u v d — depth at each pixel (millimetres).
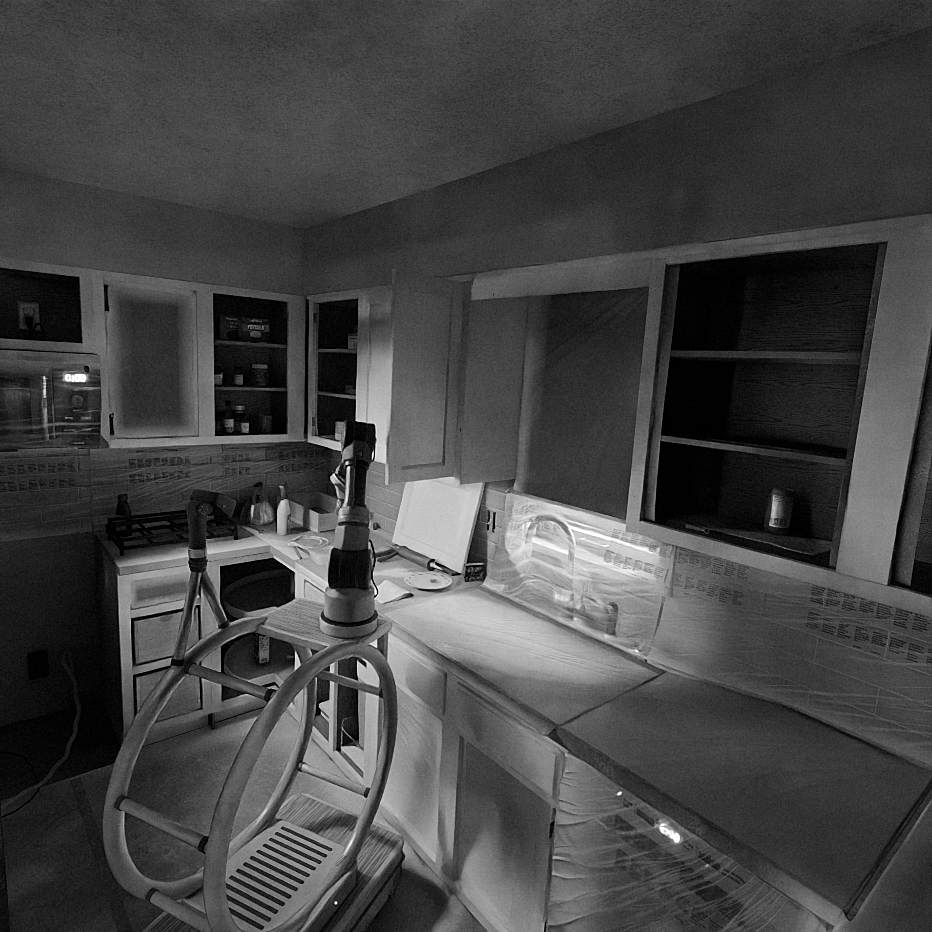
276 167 2143
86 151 2080
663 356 1632
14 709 2919
